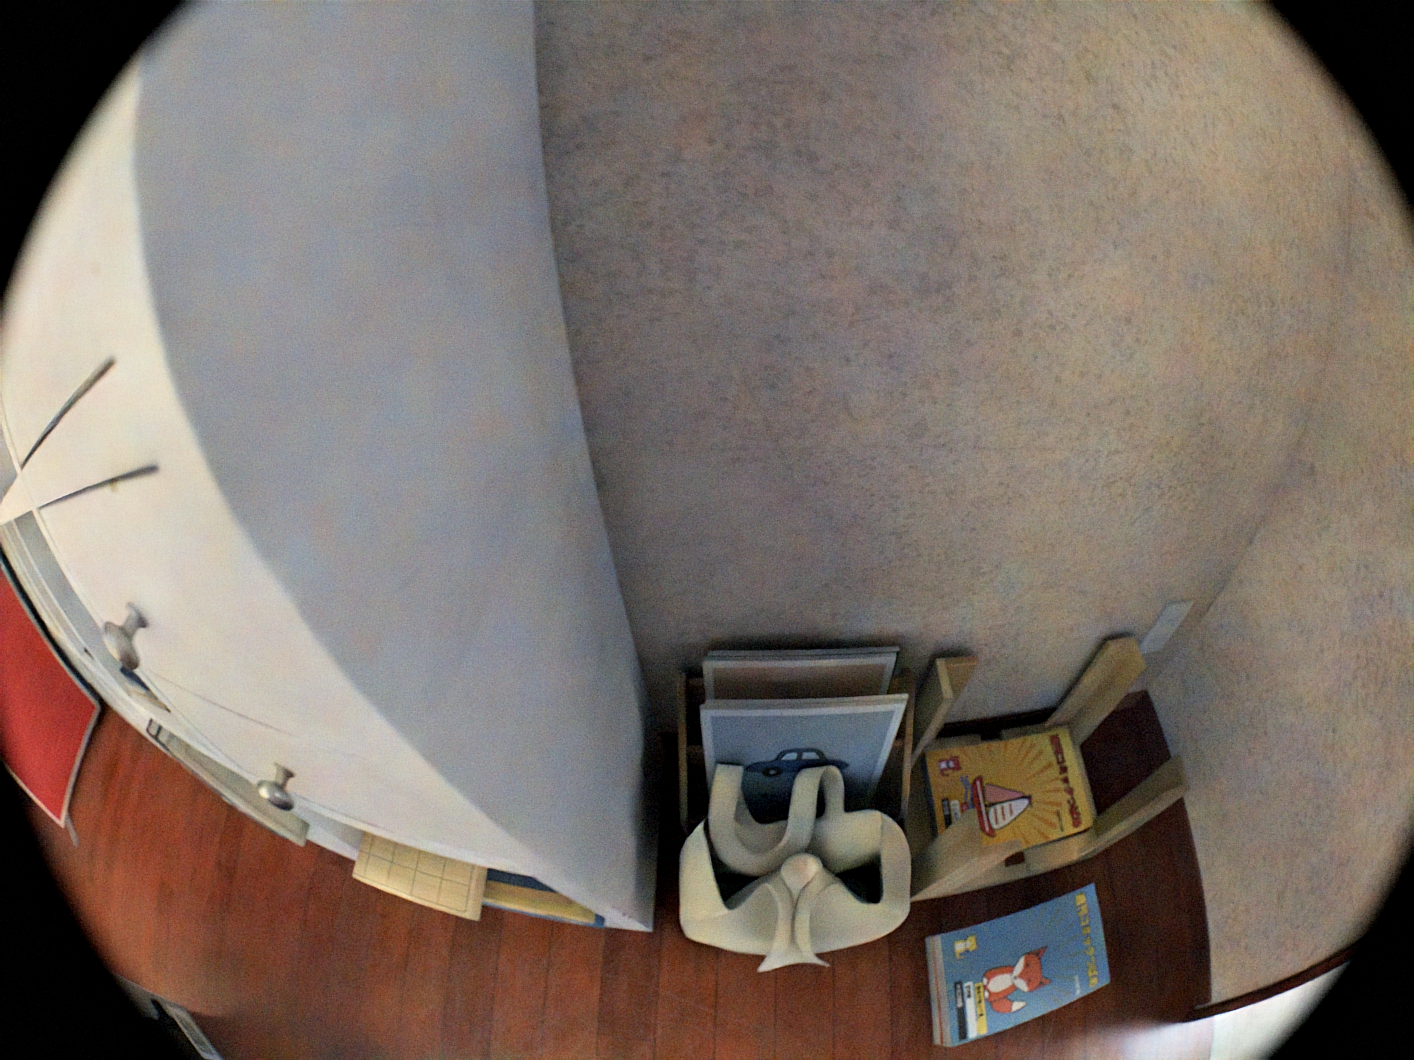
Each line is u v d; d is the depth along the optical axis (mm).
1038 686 703
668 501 485
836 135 276
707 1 209
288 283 101
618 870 456
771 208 315
